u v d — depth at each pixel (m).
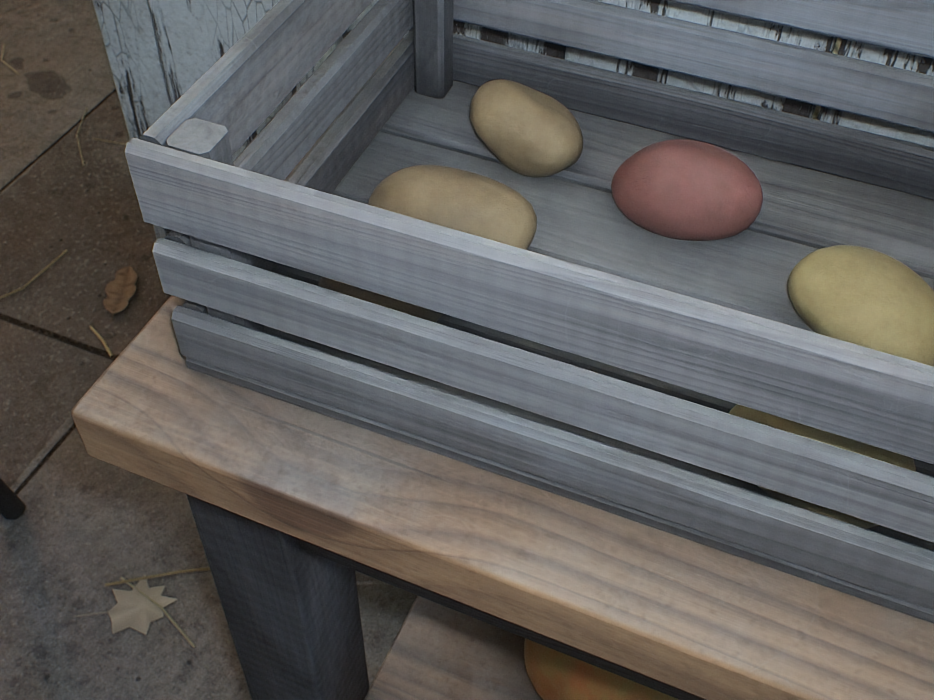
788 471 0.436
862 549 0.452
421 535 0.501
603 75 0.682
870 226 0.637
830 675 0.458
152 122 1.081
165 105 1.056
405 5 0.665
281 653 0.749
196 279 0.501
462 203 0.574
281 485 0.519
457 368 0.472
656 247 0.621
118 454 0.558
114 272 1.532
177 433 0.539
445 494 0.517
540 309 0.425
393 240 0.430
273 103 0.542
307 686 0.774
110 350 1.430
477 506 0.513
